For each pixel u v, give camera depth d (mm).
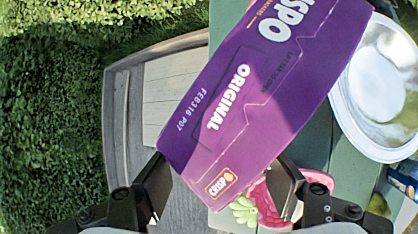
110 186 1330
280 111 64
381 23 105
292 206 63
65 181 1066
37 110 877
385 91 155
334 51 51
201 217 992
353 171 198
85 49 1267
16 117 588
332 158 218
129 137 1274
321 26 52
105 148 1314
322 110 224
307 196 53
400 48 102
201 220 993
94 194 1405
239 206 230
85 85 1336
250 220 224
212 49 304
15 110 595
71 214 1034
